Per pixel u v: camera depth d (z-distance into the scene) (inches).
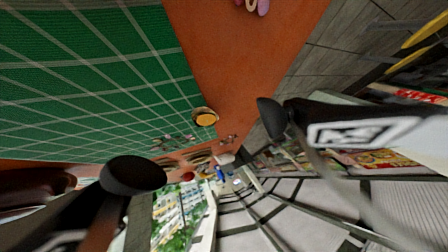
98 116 4.48
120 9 2.39
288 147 245.13
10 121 3.48
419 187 86.02
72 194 28.91
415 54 36.96
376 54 51.54
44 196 5.34
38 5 2.02
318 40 30.60
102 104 4.10
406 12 33.96
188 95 5.26
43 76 2.85
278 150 285.51
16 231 19.75
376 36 39.09
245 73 5.44
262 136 126.90
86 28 2.44
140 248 37.04
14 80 2.73
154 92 4.46
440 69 90.86
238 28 3.59
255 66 5.29
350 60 47.31
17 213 4.69
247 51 4.43
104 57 2.97
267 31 4.03
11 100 3.04
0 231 18.46
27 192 4.82
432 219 69.21
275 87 7.63
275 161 334.99
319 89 63.34
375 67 66.30
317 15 4.21
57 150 5.23
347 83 73.13
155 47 3.19
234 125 11.06
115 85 3.69
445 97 71.30
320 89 63.59
